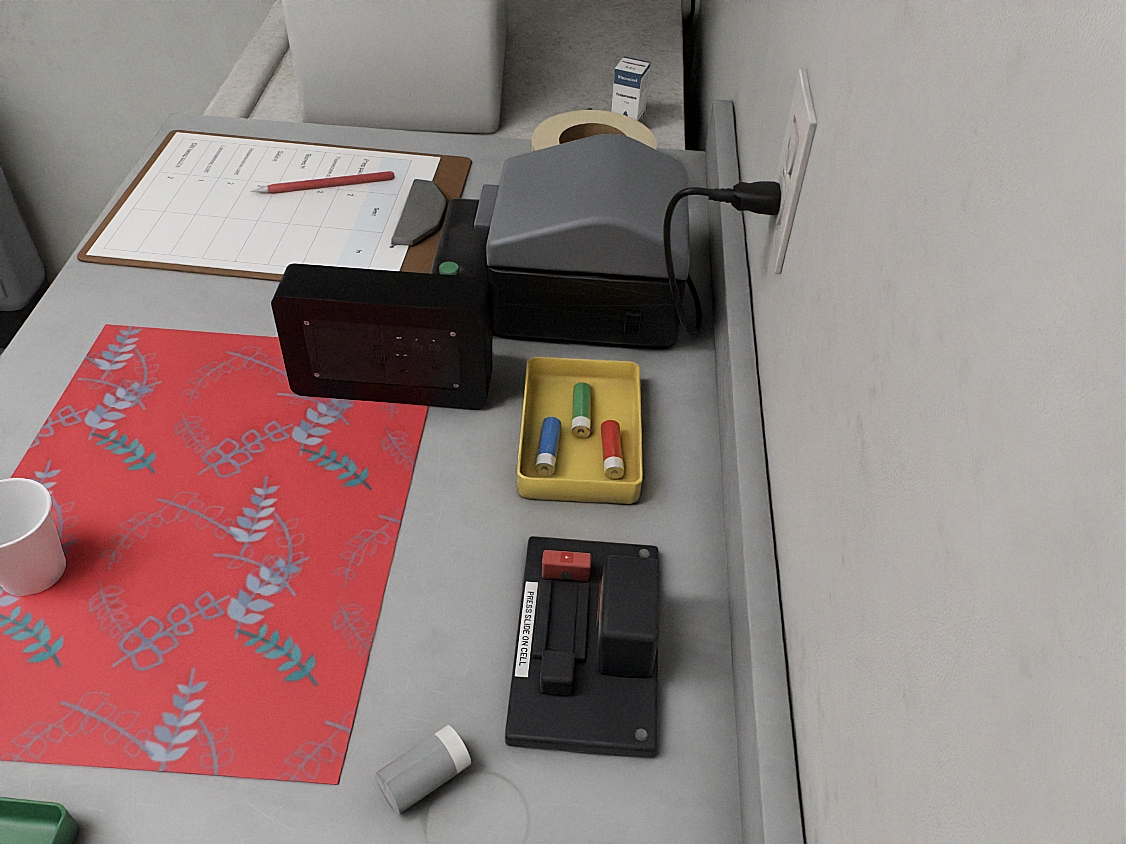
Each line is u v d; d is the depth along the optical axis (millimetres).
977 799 303
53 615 644
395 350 748
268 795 568
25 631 635
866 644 425
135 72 1727
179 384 794
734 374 738
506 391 803
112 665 620
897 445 402
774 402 676
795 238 647
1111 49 257
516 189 817
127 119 1793
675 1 1454
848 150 524
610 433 749
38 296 1977
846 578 463
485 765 584
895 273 423
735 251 846
